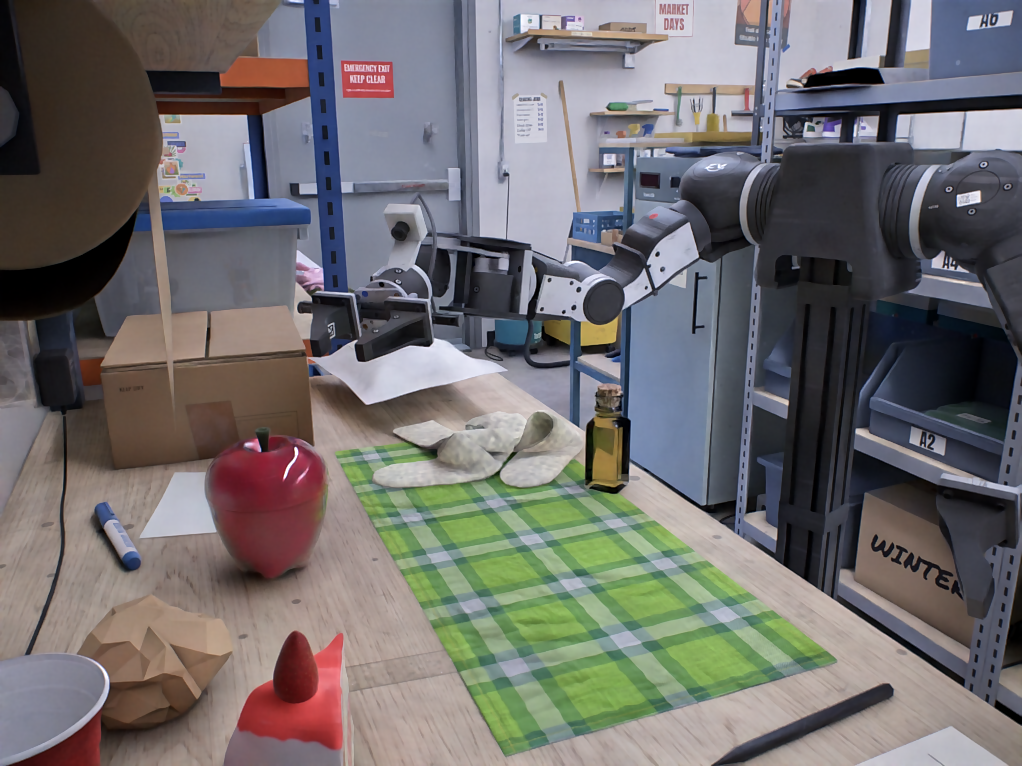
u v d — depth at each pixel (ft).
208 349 3.220
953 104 7.445
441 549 2.412
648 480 2.899
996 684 5.993
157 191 1.908
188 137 14.539
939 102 7.576
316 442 3.309
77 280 1.373
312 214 15.995
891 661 1.874
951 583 6.470
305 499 2.167
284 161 15.565
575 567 2.300
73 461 3.134
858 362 3.256
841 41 17.926
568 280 3.126
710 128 17.982
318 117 4.133
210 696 1.779
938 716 1.693
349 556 2.383
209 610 2.111
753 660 1.878
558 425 3.045
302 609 2.111
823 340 3.174
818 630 1.996
